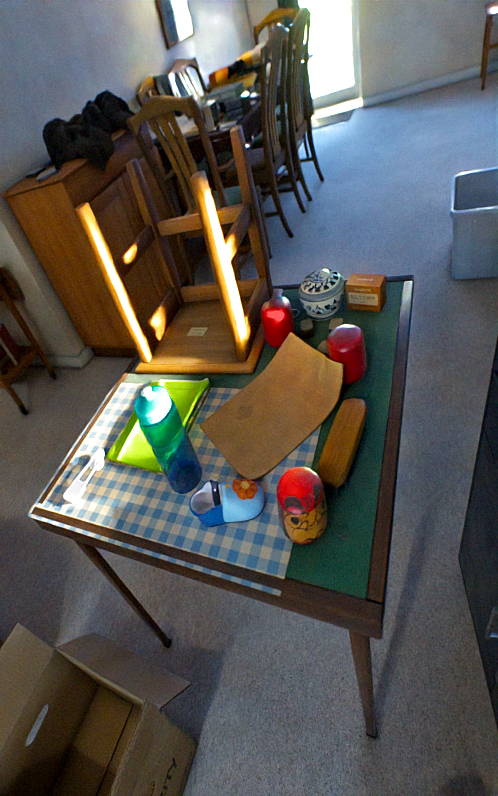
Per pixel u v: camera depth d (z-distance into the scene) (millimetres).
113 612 1440
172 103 1937
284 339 930
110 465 878
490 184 2029
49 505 857
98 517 790
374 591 544
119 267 959
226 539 668
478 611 958
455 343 1763
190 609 1357
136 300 2394
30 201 2049
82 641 1160
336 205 3075
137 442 879
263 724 1082
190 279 2681
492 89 3628
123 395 1038
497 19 3704
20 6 2138
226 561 642
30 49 2204
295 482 584
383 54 4186
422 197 2727
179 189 2621
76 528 789
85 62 2537
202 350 1024
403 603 1166
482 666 1017
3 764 986
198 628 1307
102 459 887
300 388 841
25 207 2091
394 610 1162
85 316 2457
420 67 4130
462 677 1015
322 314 966
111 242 2181
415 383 1688
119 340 2464
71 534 820
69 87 2443
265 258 1022
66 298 2425
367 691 787
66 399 2483
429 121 3610
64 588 1573
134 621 1392
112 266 928
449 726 964
